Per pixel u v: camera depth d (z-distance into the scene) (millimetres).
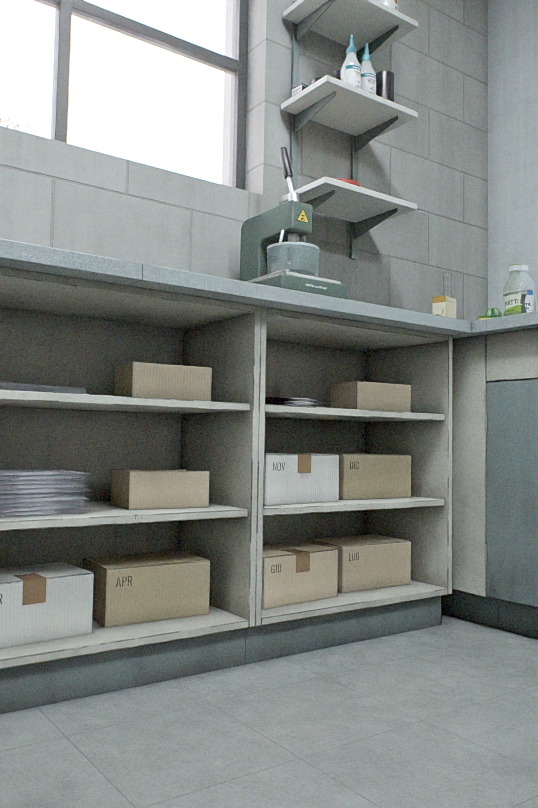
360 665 1694
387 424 2288
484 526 2044
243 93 2276
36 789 1070
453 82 2731
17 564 1694
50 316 1764
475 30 2823
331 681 1577
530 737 1294
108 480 1836
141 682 1529
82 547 1789
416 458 2178
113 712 1376
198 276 1526
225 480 1763
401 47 2567
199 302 1603
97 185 1864
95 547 1809
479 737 1289
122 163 1908
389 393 2076
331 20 2241
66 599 1476
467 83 2781
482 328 2026
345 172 2383
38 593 1437
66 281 1424
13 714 1357
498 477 2013
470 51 2800
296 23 2260
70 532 1773
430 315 1954
